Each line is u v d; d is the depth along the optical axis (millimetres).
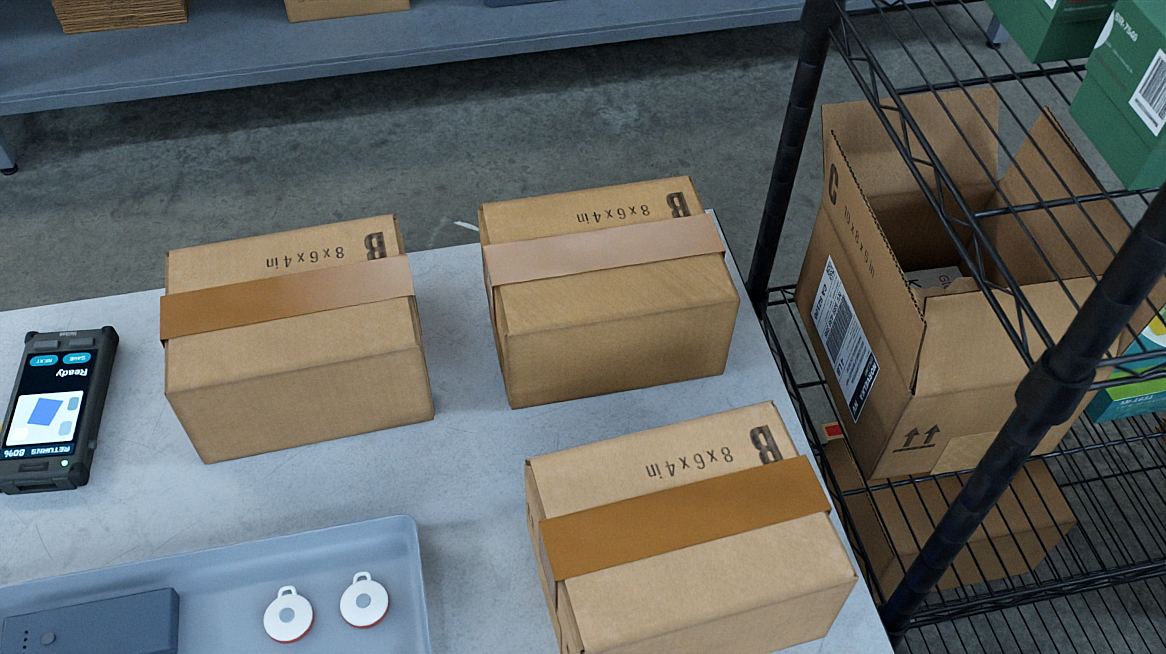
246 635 787
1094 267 961
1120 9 703
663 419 920
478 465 888
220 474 880
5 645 760
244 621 794
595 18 2165
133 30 2120
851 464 1366
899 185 1085
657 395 937
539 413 923
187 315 840
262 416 848
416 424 914
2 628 788
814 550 717
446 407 926
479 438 905
